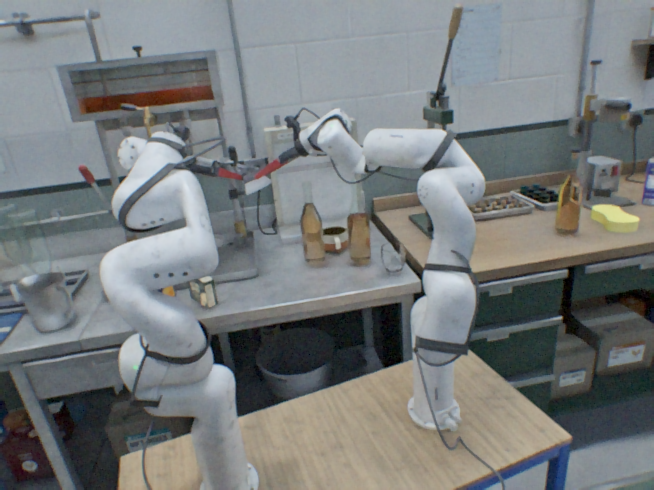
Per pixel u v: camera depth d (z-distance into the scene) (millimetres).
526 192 1940
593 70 1774
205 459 890
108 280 673
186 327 723
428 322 908
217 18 1670
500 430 1057
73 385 1339
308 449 1059
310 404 1196
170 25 1652
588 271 1478
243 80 1743
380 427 1100
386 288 1376
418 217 1841
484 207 1864
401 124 1934
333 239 1623
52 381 1323
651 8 1884
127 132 1460
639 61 2018
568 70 1976
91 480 1651
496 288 1439
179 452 1087
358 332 2281
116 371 1347
